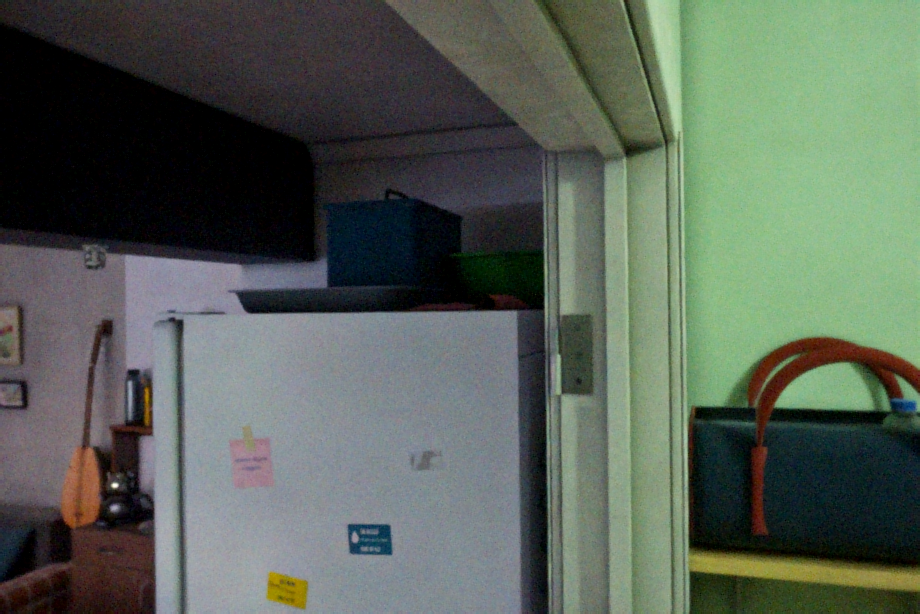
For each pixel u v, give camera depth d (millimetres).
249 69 2328
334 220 1447
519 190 3126
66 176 2116
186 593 1188
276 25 1972
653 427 812
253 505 1135
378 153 3319
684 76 1280
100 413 3850
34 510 3832
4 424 4070
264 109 2794
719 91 1261
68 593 3523
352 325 1081
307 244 3383
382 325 1065
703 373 1270
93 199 2209
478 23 455
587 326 834
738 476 1016
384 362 1064
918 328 1165
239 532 1144
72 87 2139
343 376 1086
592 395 834
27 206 1992
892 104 1176
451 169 3224
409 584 1052
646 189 815
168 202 2517
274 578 1122
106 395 3837
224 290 3602
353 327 1080
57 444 3946
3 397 4052
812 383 1214
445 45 504
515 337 1002
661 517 809
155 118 2462
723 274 1259
